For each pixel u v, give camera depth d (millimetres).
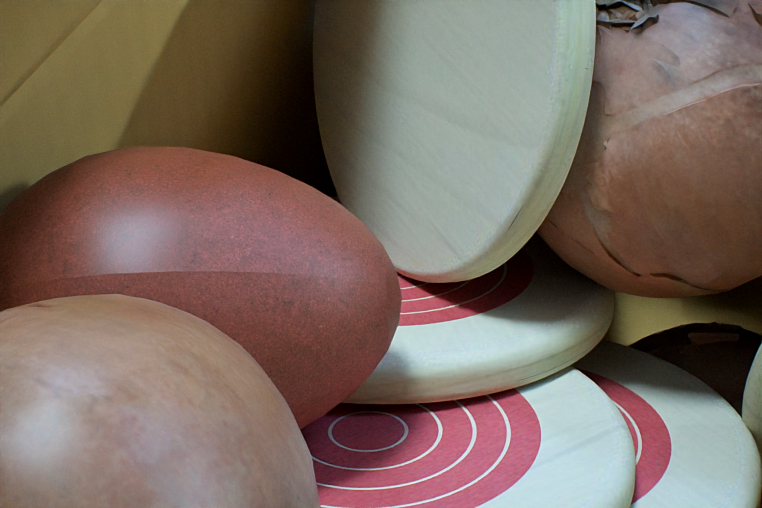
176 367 211
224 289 261
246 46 356
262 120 383
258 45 362
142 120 325
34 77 281
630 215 305
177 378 209
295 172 419
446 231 324
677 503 295
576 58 289
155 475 199
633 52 304
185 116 343
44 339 210
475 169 314
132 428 201
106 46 298
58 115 293
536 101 295
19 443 197
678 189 299
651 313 457
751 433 323
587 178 306
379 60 346
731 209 300
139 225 262
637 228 306
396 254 342
